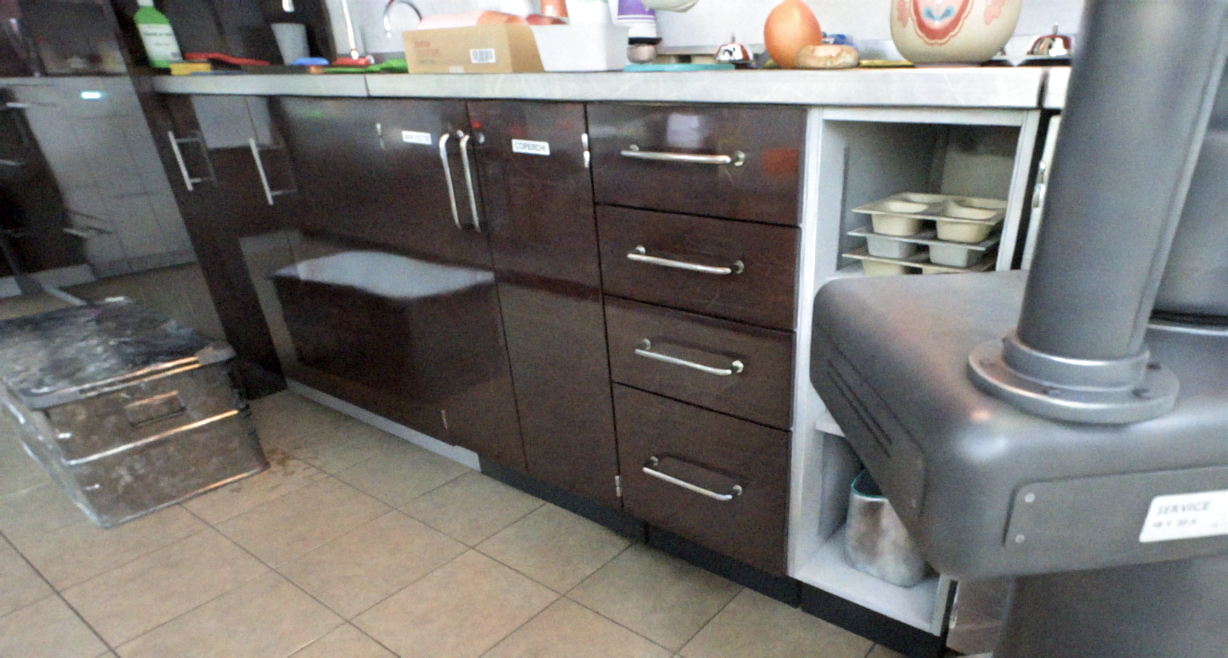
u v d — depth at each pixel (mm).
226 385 1796
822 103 903
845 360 430
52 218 2811
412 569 1542
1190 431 304
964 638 1121
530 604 1438
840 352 441
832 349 455
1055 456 297
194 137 1941
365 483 1867
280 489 1843
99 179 2297
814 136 947
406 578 1514
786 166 966
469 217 1390
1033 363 308
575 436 1486
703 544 1393
